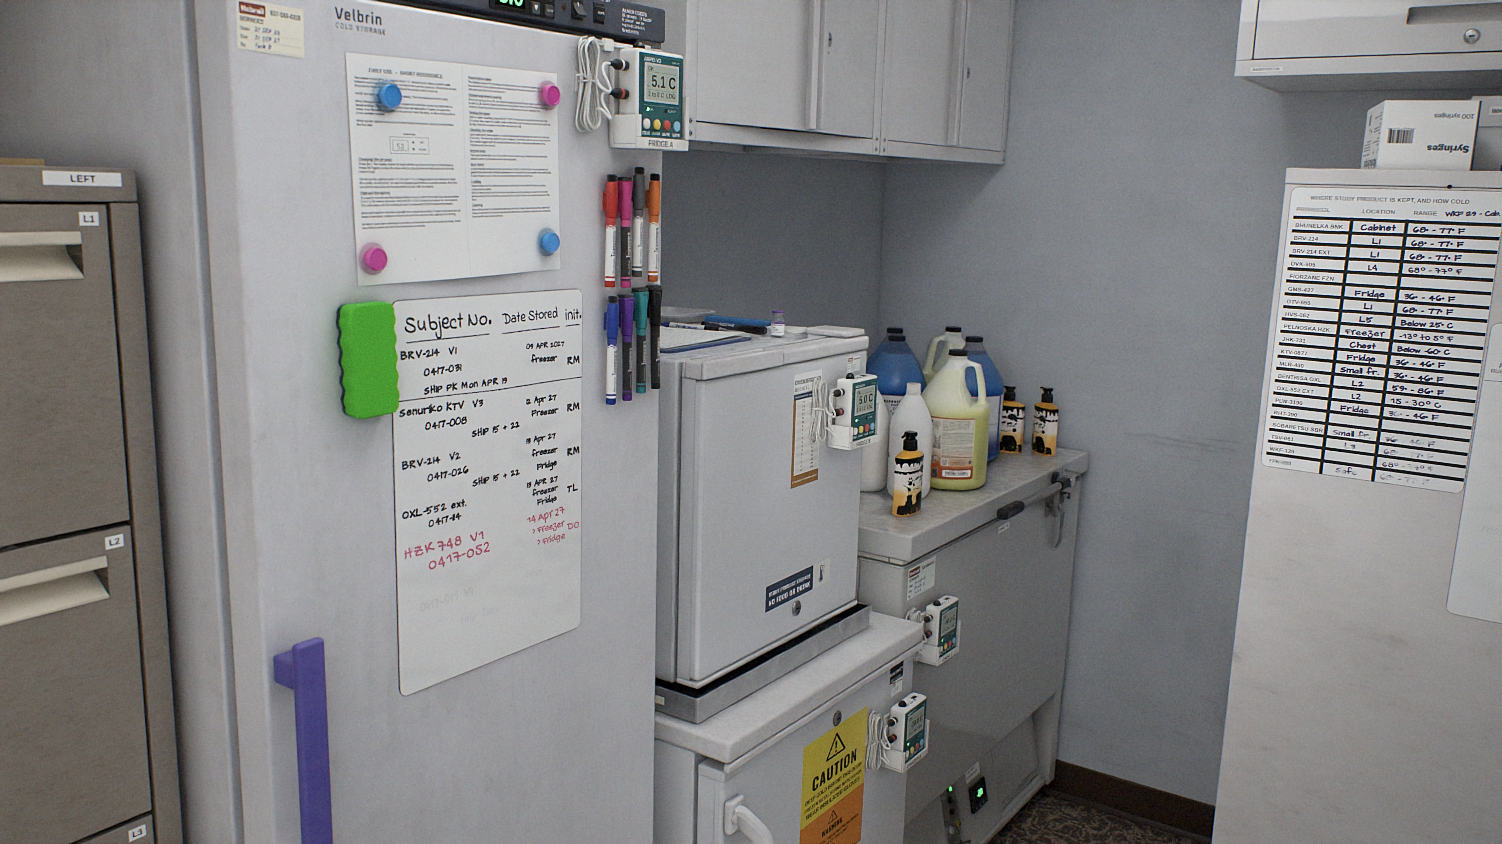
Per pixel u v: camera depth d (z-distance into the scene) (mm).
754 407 1784
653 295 1507
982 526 2523
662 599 1770
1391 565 1816
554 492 1426
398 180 1181
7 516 1053
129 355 1122
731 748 1695
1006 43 2942
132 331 1122
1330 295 1809
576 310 1416
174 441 1159
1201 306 2816
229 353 1089
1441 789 1822
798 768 1887
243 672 1153
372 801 1261
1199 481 2877
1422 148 1761
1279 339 1858
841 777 2013
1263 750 1964
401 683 1271
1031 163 2997
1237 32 2686
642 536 1579
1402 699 1834
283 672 1129
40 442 1068
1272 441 1886
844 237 3098
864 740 2066
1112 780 3110
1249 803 1989
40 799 1110
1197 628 2931
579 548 1477
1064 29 2902
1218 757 2948
